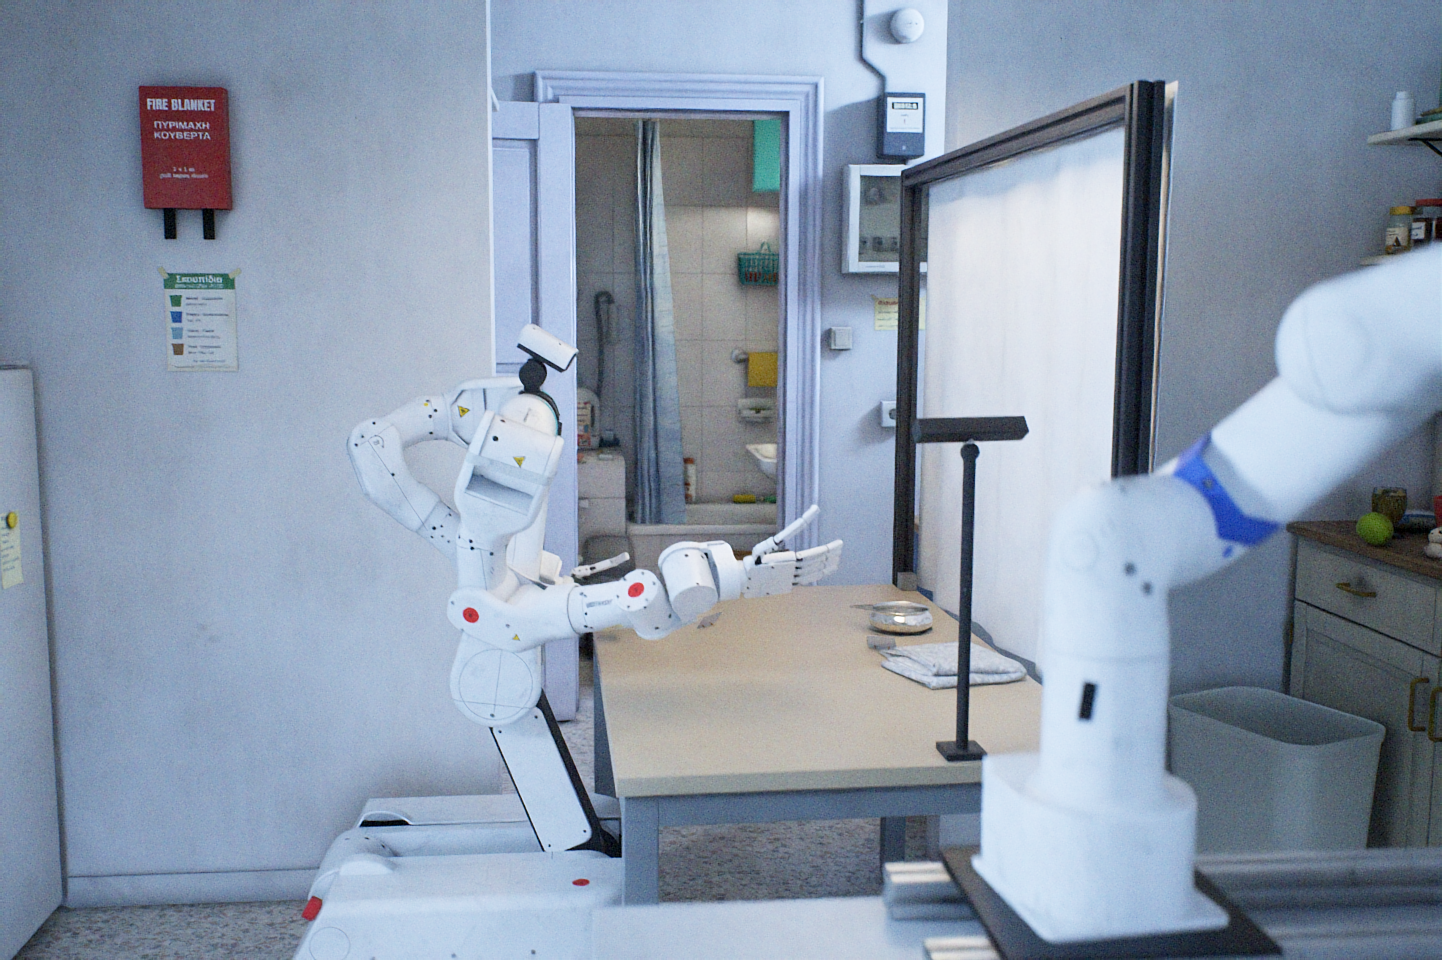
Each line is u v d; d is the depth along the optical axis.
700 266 6.212
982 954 0.868
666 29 4.373
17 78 2.883
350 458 2.617
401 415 2.558
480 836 2.579
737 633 2.717
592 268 6.167
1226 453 0.948
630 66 4.376
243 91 2.929
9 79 2.882
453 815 2.643
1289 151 3.164
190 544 3.036
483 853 2.583
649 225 5.490
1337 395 0.770
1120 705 0.887
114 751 3.077
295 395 3.018
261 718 3.099
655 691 2.304
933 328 3.064
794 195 4.433
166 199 2.899
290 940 2.947
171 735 3.085
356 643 3.099
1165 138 1.906
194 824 3.114
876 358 4.569
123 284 2.955
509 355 4.306
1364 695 2.947
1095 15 3.082
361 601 3.088
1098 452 2.146
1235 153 3.152
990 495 2.717
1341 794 2.773
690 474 6.247
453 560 2.604
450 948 2.271
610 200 6.137
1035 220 2.432
